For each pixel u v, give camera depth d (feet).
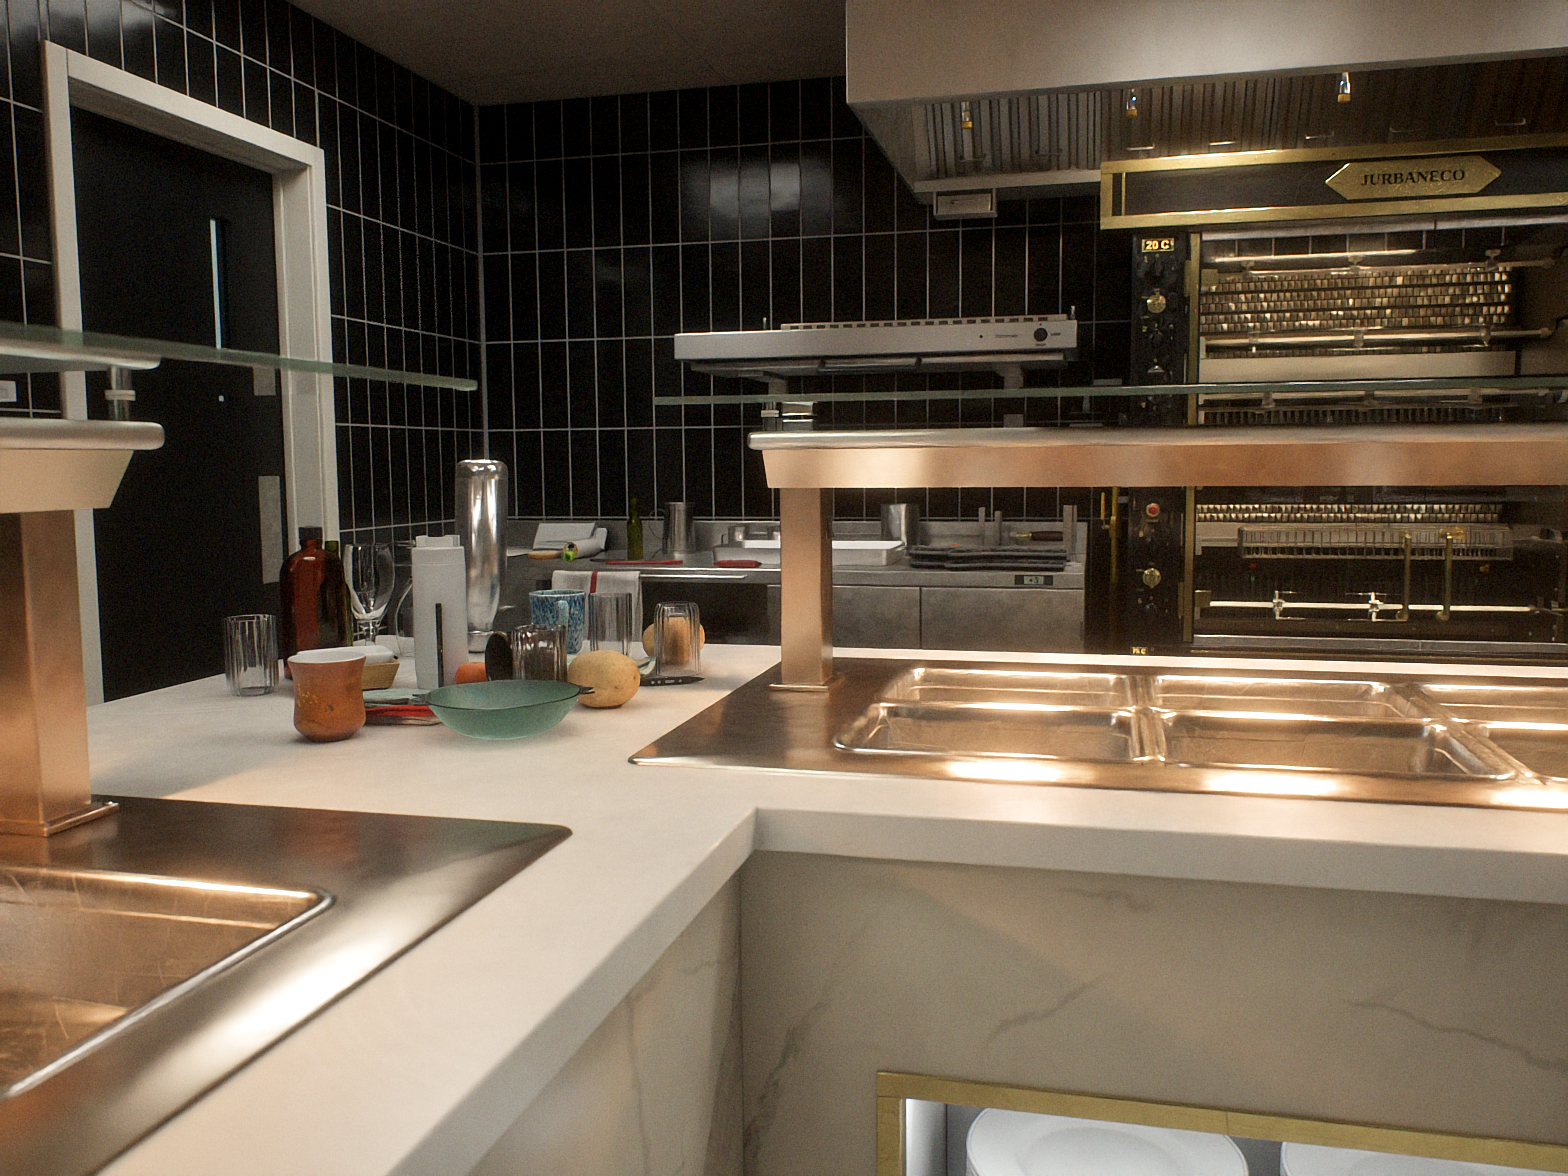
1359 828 3.366
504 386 14.548
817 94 13.388
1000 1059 3.604
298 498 11.664
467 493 6.454
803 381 13.702
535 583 12.211
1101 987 3.516
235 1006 2.290
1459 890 3.206
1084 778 3.866
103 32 9.018
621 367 14.186
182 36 9.789
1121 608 13.109
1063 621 11.010
